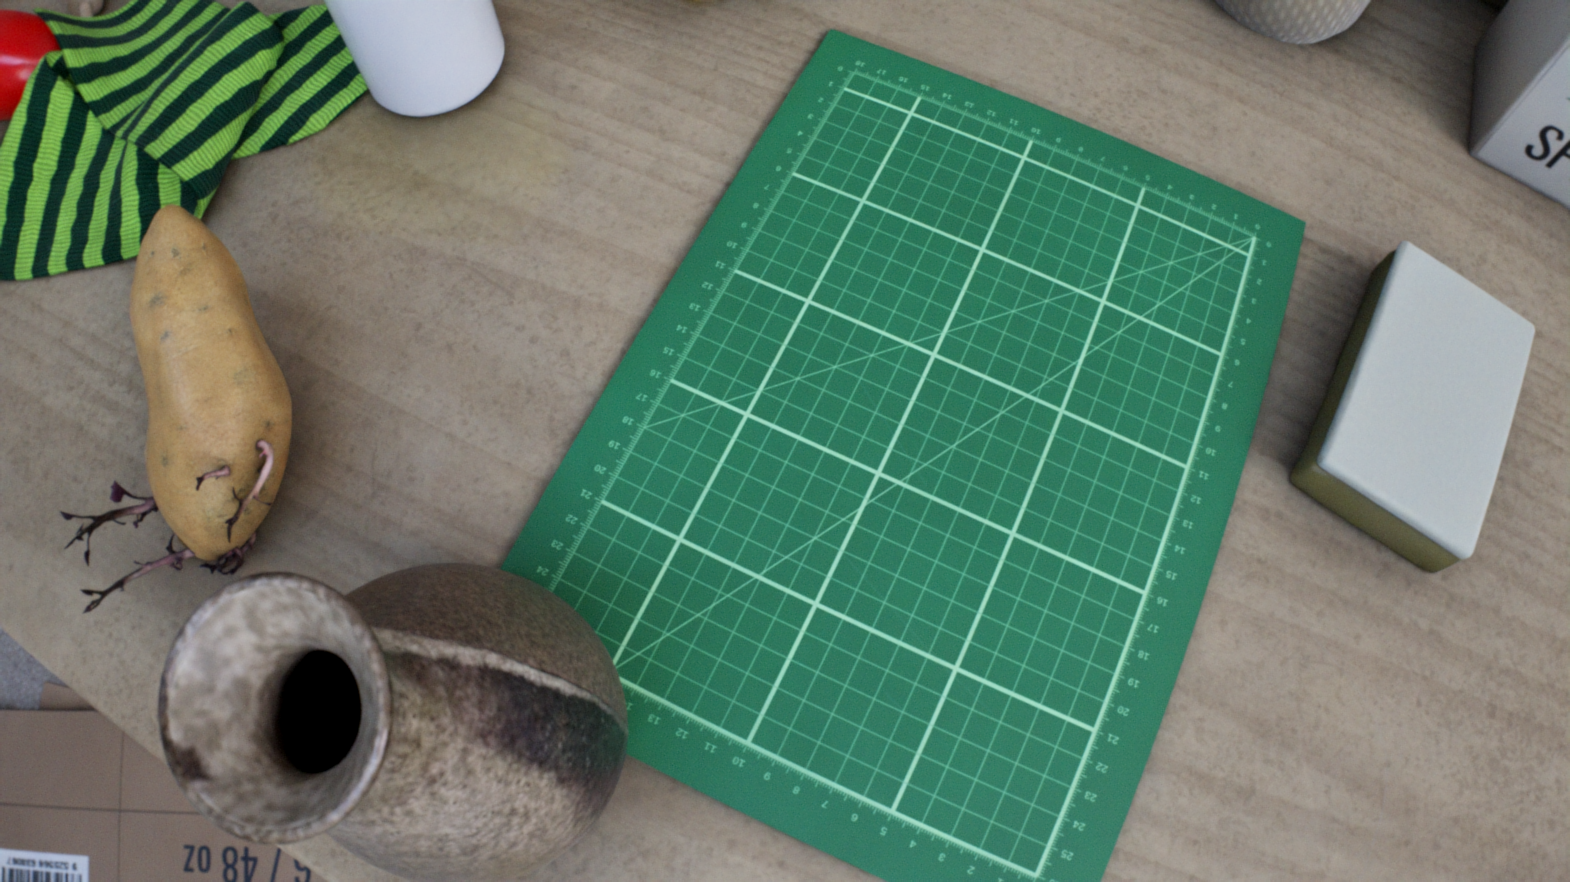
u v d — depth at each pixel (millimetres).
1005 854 288
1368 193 388
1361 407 318
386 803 187
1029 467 337
